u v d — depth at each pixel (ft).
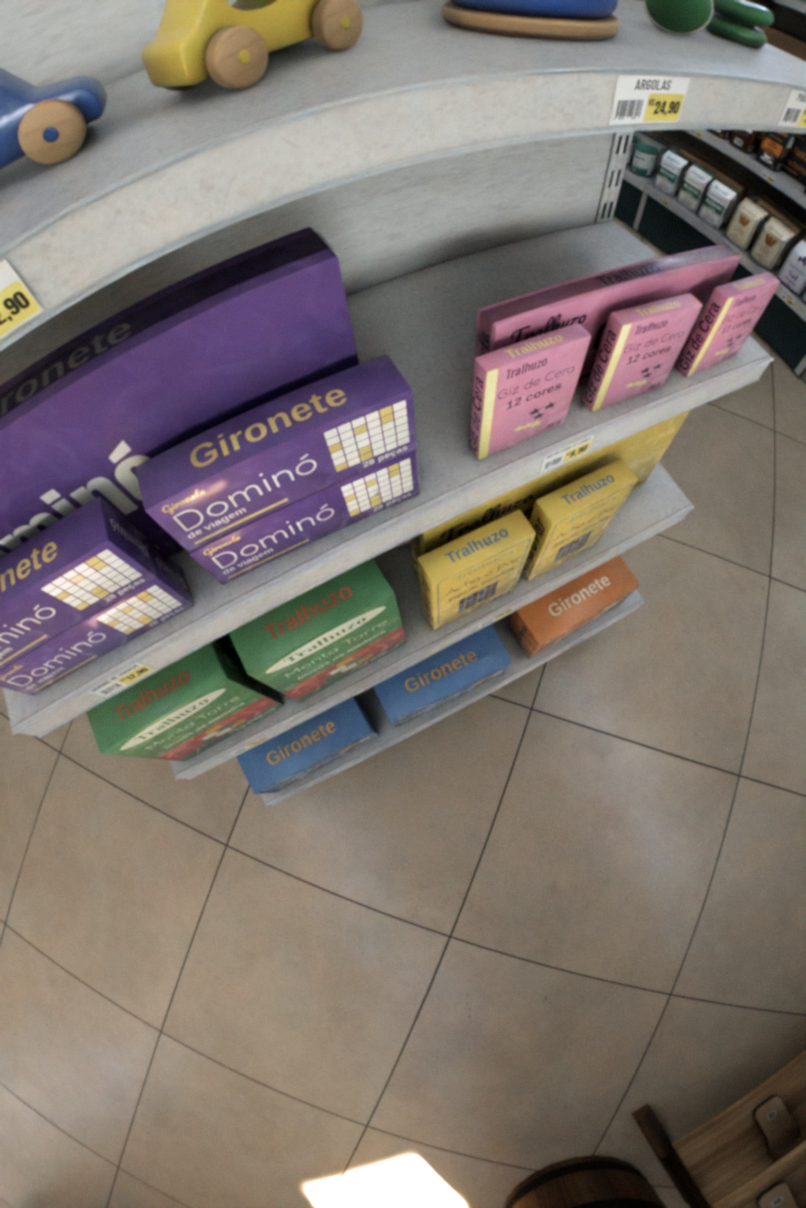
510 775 3.894
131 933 3.639
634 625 4.171
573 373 1.205
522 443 1.418
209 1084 3.202
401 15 0.676
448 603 2.017
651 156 4.765
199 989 3.481
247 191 0.536
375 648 2.097
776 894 3.388
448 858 3.729
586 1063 3.123
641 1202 2.142
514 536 1.761
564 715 3.995
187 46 0.426
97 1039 3.325
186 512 1.007
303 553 1.356
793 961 3.182
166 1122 3.068
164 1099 3.146
